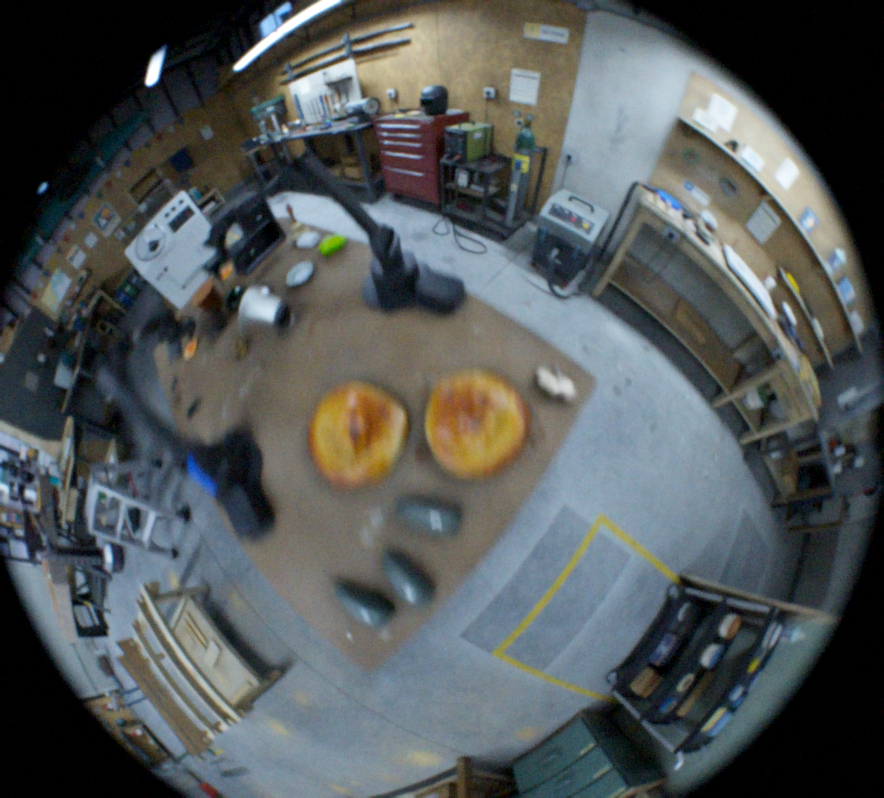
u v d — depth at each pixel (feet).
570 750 1.573
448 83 3.037
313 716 2.695
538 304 5.222
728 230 2.083
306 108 4.454
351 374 1.967
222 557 3.869
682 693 1.188
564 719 2.492
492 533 1.592
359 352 2.021
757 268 1.958
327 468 1.613
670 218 2.421
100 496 3.079
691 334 4.036
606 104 1.842
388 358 1.990
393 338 2.042
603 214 3.743
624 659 2.864
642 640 2.948
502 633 3.406
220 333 2.234
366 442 1.687
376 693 3.034
